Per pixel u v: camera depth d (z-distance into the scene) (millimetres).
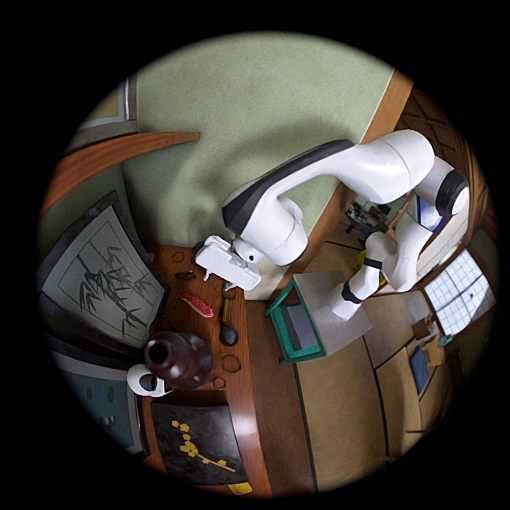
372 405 658
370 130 277
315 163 157
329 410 637
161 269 488
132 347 220
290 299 1224
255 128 295
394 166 121
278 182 181
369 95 169
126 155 77
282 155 372
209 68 114
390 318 1452
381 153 123
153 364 98
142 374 165
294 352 781
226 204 208
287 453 377
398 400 665
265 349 882
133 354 216
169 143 155
